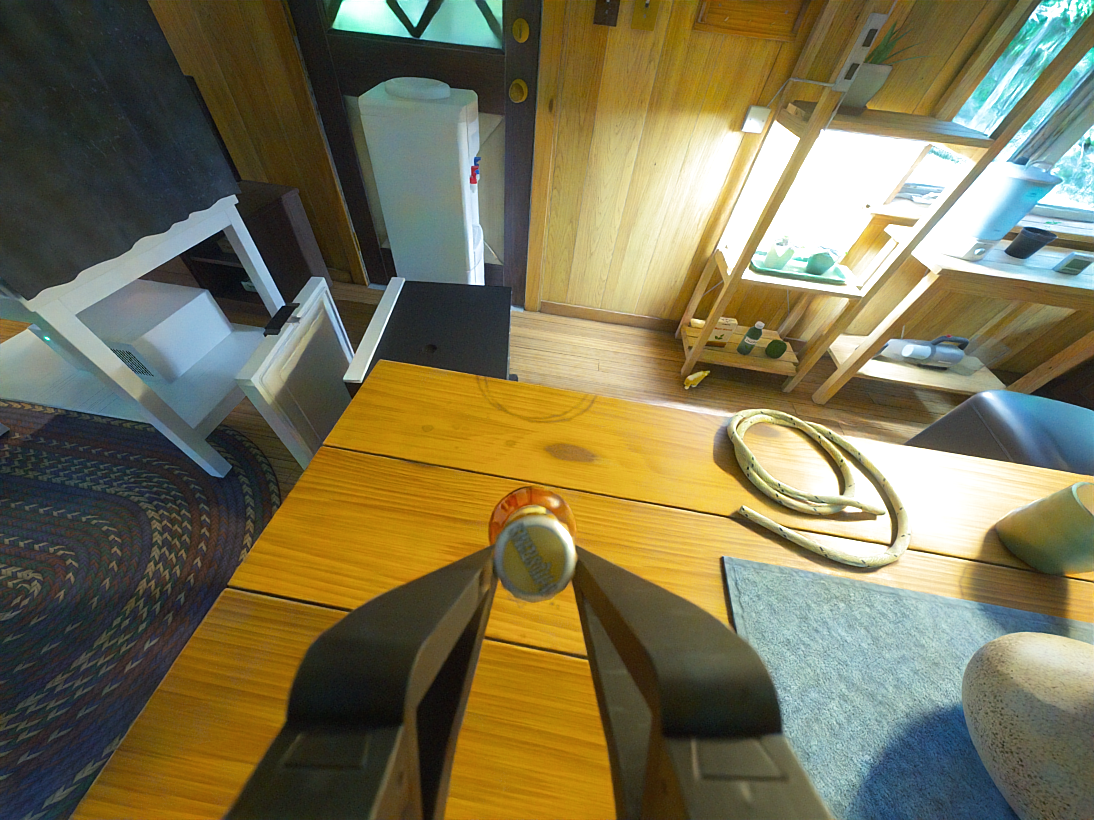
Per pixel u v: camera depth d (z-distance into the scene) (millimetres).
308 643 352
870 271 1507
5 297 698
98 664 893
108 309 1161
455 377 606
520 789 298
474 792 295
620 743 81
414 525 436
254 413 1432
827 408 1689
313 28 1305
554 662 357
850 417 1661
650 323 1967
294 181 1714
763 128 1314
